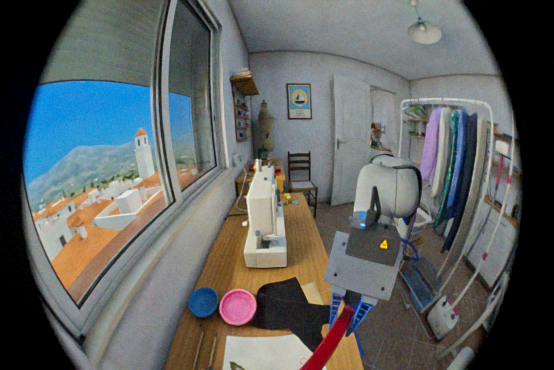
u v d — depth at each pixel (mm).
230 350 260
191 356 217
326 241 1706
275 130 2273
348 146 2165
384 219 174
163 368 162
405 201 152
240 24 1108
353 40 1260
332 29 1147
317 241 667
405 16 411
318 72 1932
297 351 257
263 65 1927
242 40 1409
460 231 340
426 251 1057
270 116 1863
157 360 161
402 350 372
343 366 188
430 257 951
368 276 169
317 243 655
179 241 446
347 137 2117
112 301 125
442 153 502
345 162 2248
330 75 1934
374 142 3479
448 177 481
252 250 528
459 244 342
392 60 1353
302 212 922
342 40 1337
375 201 142
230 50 993
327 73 1926
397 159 227
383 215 176
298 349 262
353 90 1875
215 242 698
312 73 1945
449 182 475
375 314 755
